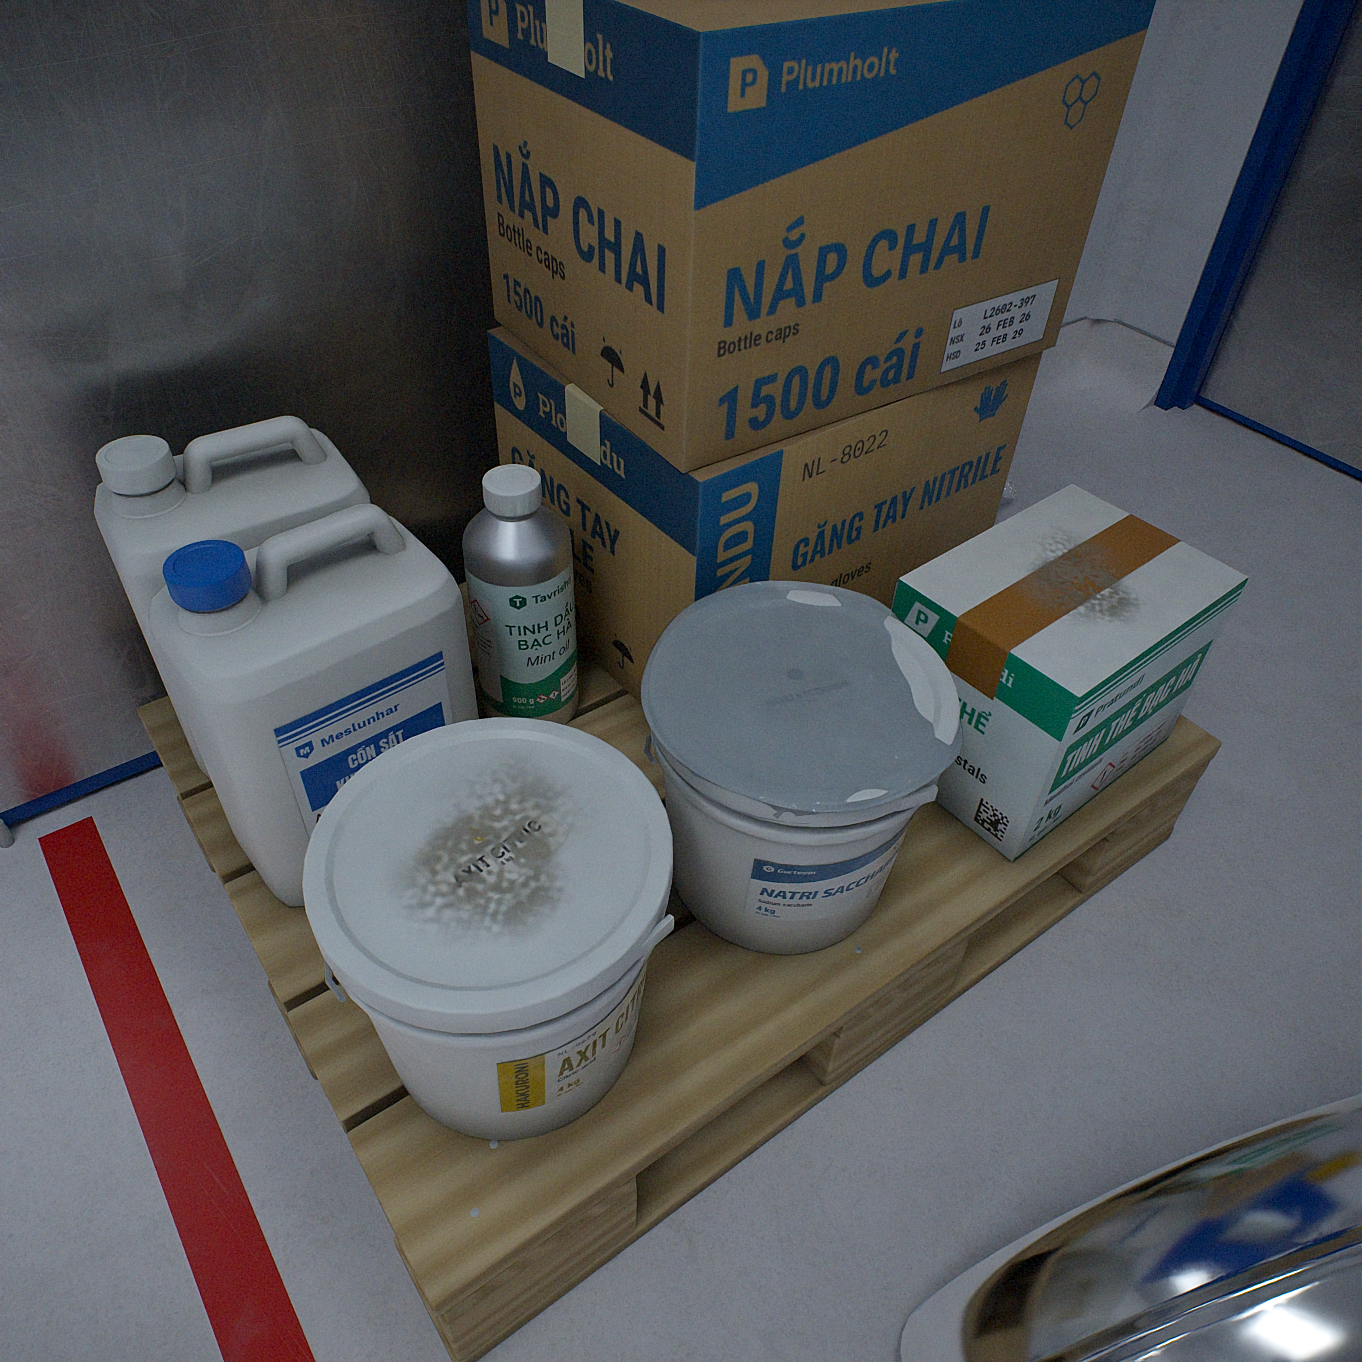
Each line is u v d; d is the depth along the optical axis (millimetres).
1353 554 1442
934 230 758
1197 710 1206
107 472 738
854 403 819
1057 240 843
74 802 1062
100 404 854
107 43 723
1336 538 1469
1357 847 1066
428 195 916
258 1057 870
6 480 844
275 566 684
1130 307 1707
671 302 689
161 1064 863
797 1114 834
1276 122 1429
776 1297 750
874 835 694
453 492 1114
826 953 793
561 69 697
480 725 681
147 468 741
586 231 747
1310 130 1449
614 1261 765
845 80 640
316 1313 735
